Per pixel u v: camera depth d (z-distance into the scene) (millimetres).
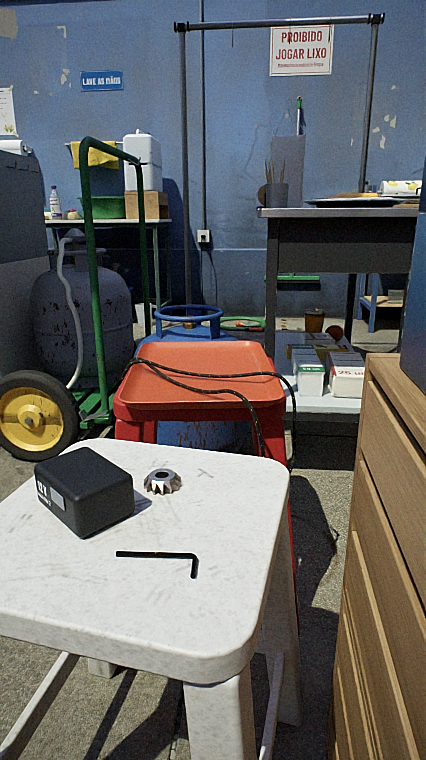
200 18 2994
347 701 523
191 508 479
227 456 583
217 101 3158
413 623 310
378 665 396
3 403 1433
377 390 445
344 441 1609
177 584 380
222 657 321
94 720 718
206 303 3605
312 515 1212
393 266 1123
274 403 725
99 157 3260
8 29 3141
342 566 1034
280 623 621
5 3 3093
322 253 1130
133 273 3586
